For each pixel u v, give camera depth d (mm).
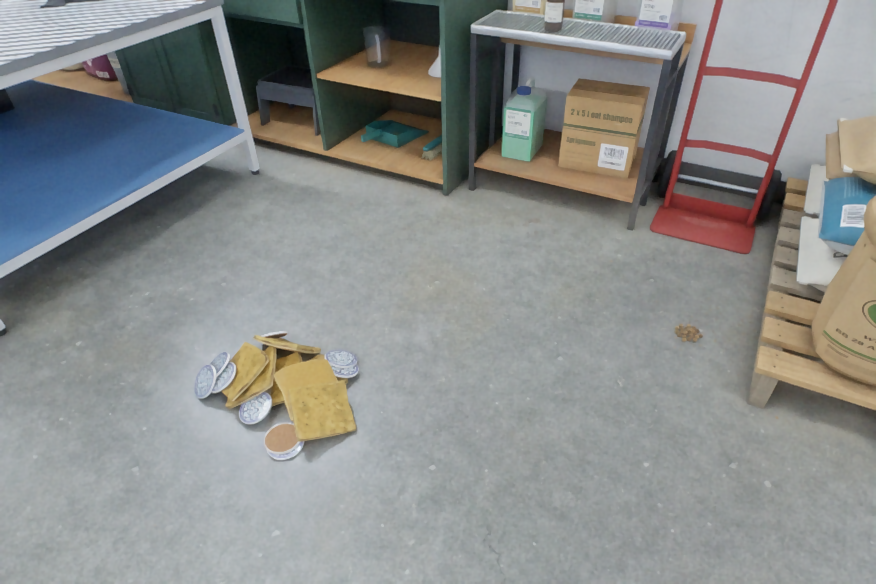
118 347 1877
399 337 1894
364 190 2639
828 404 1657
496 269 2169
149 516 1421
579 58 2557
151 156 2419
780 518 1394
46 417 1661
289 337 1901
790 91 2251
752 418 1623
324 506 1435
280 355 1839
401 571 1309
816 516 1396
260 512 1425
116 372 1792
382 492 1462
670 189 2410
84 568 1324
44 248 1968
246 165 2844
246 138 2643
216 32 2365
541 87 2714
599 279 2114
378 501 1443
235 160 2887
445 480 1486
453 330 1916
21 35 1918
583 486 1467
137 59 3026
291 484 1483
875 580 1279
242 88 3039
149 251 2290
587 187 2350
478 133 2694
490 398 1692
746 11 2171
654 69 2438
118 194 2178
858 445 1550
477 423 1623
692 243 2281
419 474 1500
